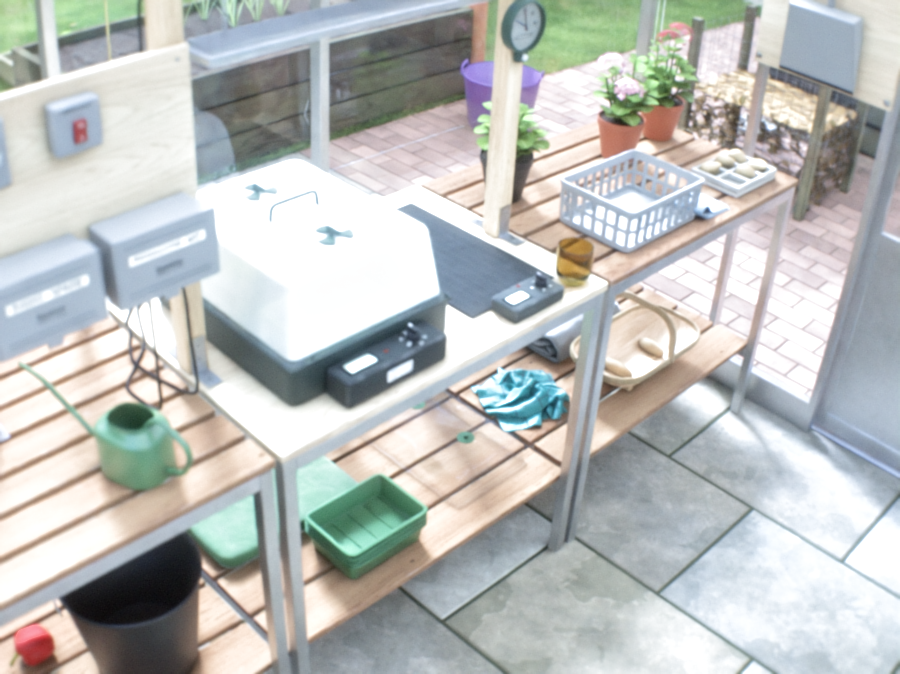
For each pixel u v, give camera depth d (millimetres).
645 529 2708
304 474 2415
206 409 1777
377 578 2203
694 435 3052
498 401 2730
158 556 1993
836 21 2397
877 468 2936
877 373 2872
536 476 2502
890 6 2341
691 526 2721
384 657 2322
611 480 2868
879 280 2760
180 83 1546
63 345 1915
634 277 2272
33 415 1735
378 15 1765
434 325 1962
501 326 2033
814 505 2797
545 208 2466
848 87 2482
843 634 2395
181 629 1829
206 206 1586
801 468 2931
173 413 1763
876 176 2580
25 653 1888
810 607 2474
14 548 1469
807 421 3051
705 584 2542
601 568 2584
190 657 1922
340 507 2289
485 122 2482
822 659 2330
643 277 2302
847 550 2646
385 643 2358
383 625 2403
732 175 2635
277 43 1632
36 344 1454
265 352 1783
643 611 2464
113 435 1563
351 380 1764
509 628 2410
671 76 2767
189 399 1798
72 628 2023
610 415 2712
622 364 2813
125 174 1549
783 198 2689
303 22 1689
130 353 1890
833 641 2377
